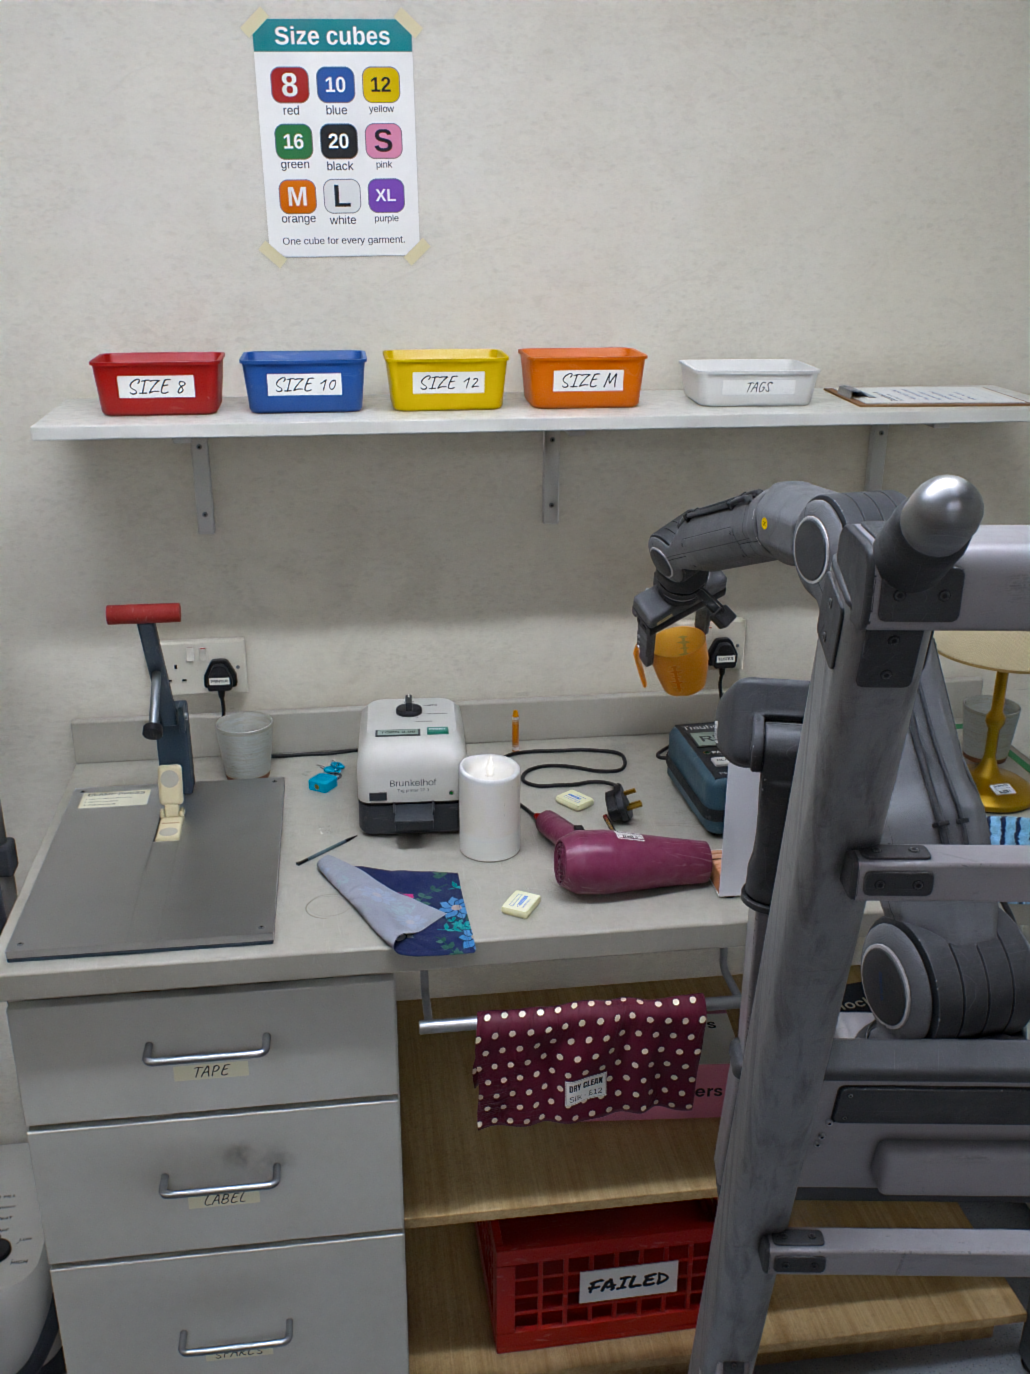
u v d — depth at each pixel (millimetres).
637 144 1775
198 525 1866
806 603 2064
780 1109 975
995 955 1127
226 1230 1637
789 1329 1939
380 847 1718
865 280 1888
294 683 1991
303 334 1804
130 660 1941
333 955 1483
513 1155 1845
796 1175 1033
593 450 1923
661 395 1843
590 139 1764
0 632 1898
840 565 734
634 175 1789
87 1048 1511
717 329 1883
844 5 1747
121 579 1894
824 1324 1948
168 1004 1504
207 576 1911
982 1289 2012
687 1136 1884
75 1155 1563
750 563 1474
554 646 2030
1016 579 676
